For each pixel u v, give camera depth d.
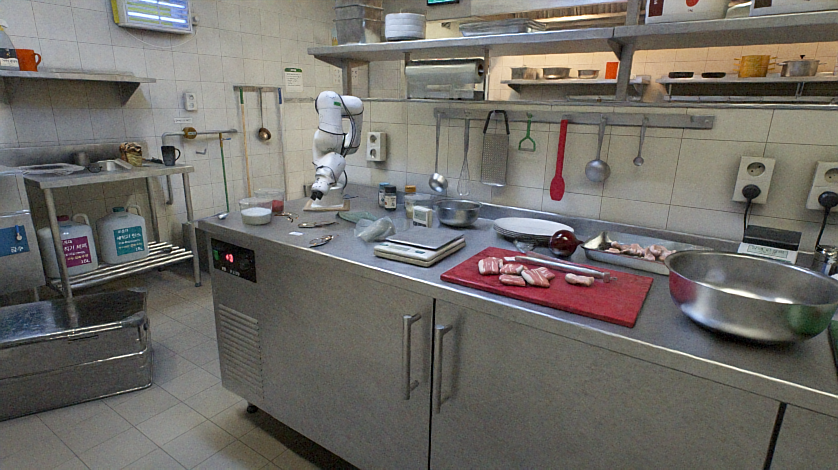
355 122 1.780
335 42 4.708
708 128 1.345
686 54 3.470
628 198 1.508
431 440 1.301
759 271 1.042
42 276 2.520
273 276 1.562
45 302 2.211
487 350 1.127
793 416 0.796
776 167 1.277
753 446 0.841
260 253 1.576
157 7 3.211
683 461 0.917
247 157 4.045
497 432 1.163
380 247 1.336
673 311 1.031
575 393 1.018
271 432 1.888
